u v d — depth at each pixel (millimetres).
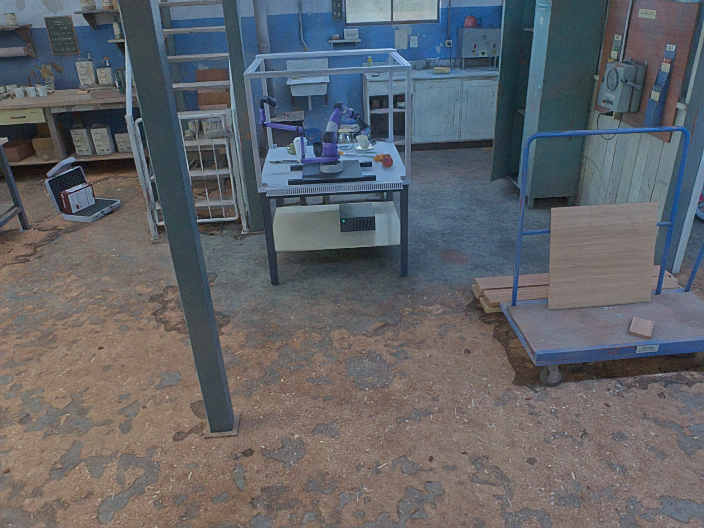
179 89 4571
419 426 2476
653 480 2157
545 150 4455
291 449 2381
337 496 2153
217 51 6126
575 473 2206
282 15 6008
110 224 4729
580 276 2872
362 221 3805
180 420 2562
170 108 1804
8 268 4043
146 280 3800
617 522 1998
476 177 5475
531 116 4470
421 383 2738
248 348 3052
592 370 2775
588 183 4446
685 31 3104
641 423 2435
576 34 4043
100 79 5958
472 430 2442
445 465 2272
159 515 2098
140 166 4141
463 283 3608
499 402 2595
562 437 2382
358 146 4053
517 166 5131
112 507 2136
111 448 2416
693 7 3019
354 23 6157
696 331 2685
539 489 2145
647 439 2349
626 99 3588
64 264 4069
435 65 6376
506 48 4475
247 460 2333
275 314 3354
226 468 2297
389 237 3728
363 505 2112
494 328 3139
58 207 4813
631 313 2849
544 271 3713
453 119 6169
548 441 2365
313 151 3839
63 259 4145
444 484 2186
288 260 3995
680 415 2467
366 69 3048
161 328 3259
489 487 2164
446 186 5271
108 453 2390
